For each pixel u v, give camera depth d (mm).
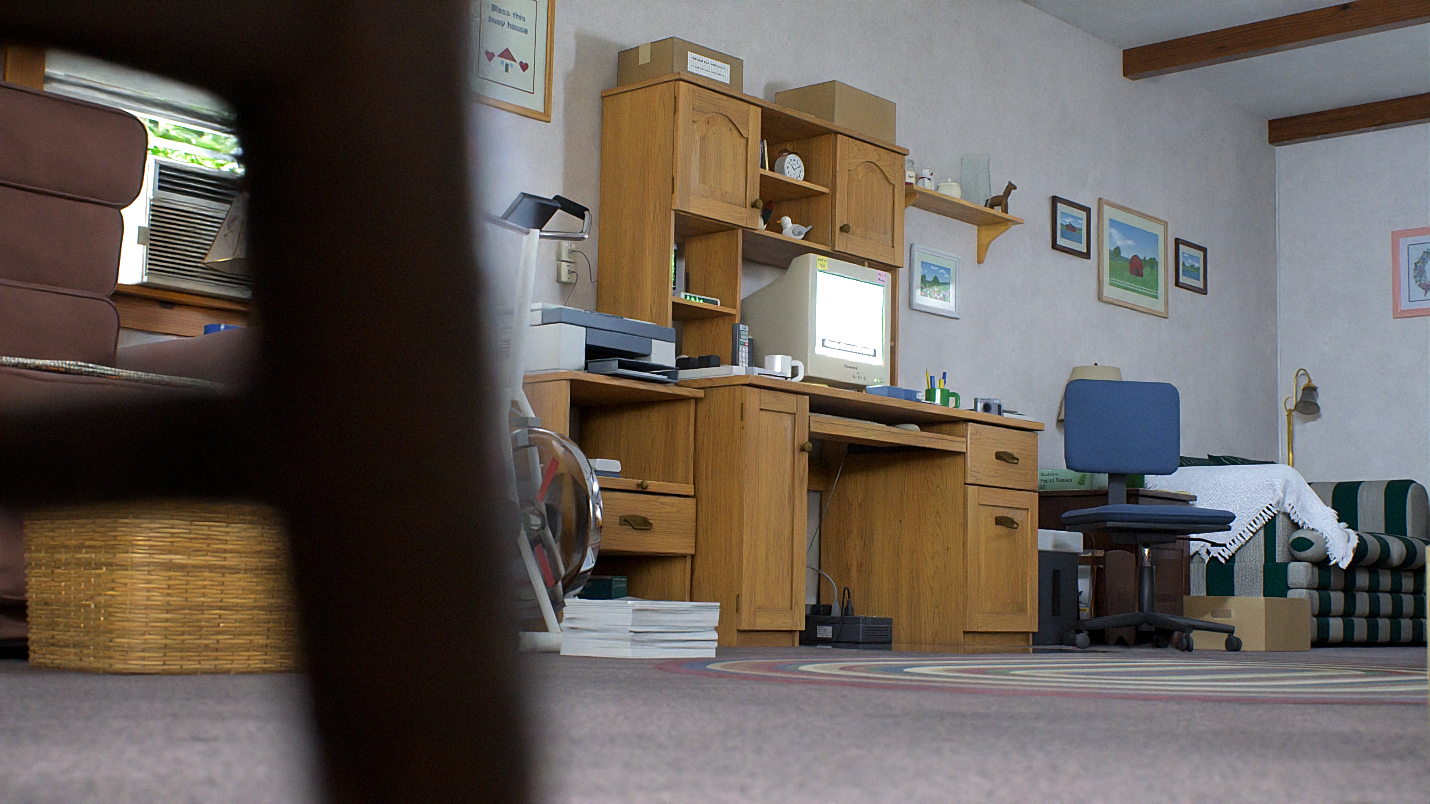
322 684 165
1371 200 8604
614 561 5098
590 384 4701
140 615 2471
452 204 171
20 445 213
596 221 5386
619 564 5083
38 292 3487
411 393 166
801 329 5338
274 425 168
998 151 7060
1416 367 8380
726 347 5373
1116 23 7500
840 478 6026
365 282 166
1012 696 2469
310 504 166
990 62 7053
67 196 3530
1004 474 5832
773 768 1303
